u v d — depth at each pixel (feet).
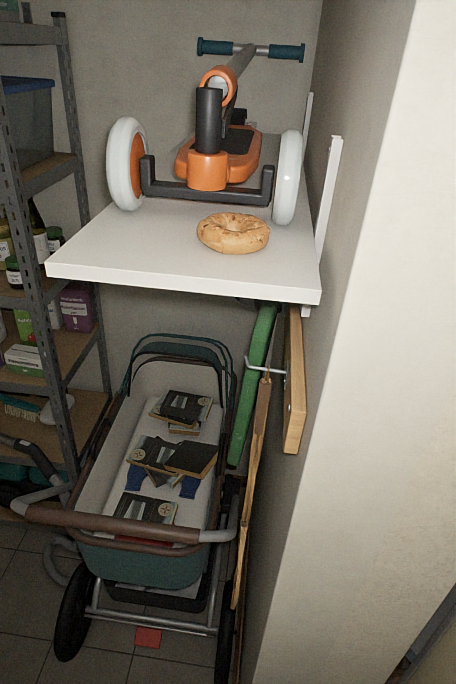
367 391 1.453
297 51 3.440
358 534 1.899
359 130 1.342
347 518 1.846
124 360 5.954
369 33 1.357
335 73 2.127
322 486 1.750
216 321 5.416
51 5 3.792
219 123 1.763
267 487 3.620
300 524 1.909
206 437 5.196
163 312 5.437
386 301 1.260
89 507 4.080
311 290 1.450
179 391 5.737
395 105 0.987
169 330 5.580
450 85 0.952
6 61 4.079
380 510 1.790
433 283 1.212
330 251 1.650
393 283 1.227
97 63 3.998
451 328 1.284
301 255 1.681
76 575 4.797
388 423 1.520
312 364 1.791
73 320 5.199
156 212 2.011
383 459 1.622
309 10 3.595
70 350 4.996
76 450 5.128
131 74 4.014
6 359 4.516
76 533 3.508
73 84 4.043
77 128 4.224
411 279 1.213
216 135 1.776
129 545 3.449
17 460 5.213
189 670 4.957
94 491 4.179
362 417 1.519
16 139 4.470
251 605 3.975
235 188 1.930
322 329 1.631
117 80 4.055
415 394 1.435
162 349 4.562
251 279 1.484
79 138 4.291
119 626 5.291
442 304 1.244
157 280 1.500
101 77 4.058
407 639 2.374
